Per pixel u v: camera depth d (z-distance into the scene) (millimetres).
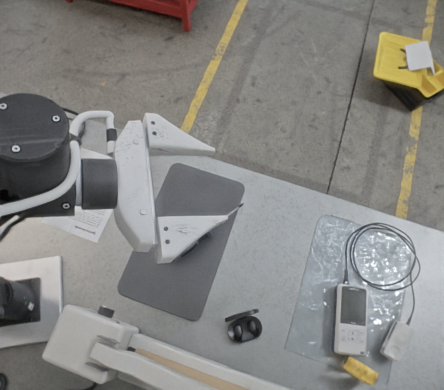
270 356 631
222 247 697
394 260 697
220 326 648
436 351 637
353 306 634
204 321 651
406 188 1684
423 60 1705
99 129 792
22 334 622
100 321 537
